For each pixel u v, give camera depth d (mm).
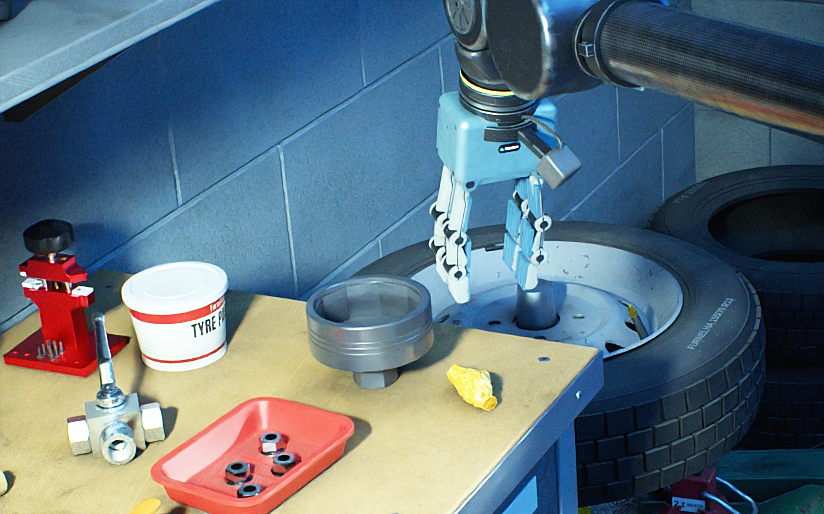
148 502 1398
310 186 2345
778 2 3463
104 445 1539
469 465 1510
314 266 2384
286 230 2307
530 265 1500
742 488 2899
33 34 1358
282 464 1505
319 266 2396
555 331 2122
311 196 2351
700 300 2098
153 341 1701
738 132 3623
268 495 1434
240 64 2157
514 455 1536
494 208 2856
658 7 1161
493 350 1700
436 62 2609
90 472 1546
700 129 3661
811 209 3540
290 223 2314
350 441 1562
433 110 2623
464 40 1356
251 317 1807
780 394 3116
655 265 2206
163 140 2040
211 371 1705
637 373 1951
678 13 1138
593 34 1188
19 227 1835
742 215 3545
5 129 1793
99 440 1560
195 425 1610
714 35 1086
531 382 1636
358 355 1589
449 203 1466
